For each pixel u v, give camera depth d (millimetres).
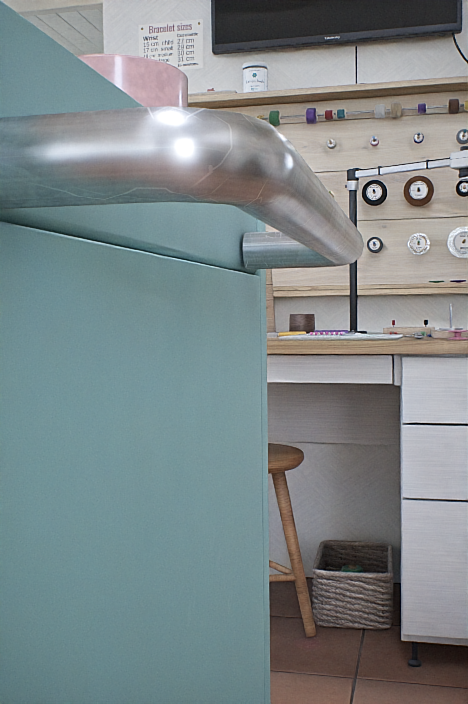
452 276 2348
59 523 212
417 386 1796
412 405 1801
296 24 2374
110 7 2567
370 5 2324
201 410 350
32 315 197
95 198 170
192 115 164
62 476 214
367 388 2390
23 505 193
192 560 336
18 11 4675
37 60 204
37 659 200
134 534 267
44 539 203
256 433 468
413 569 1818
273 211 195
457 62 2337
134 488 268
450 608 1804
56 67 215
